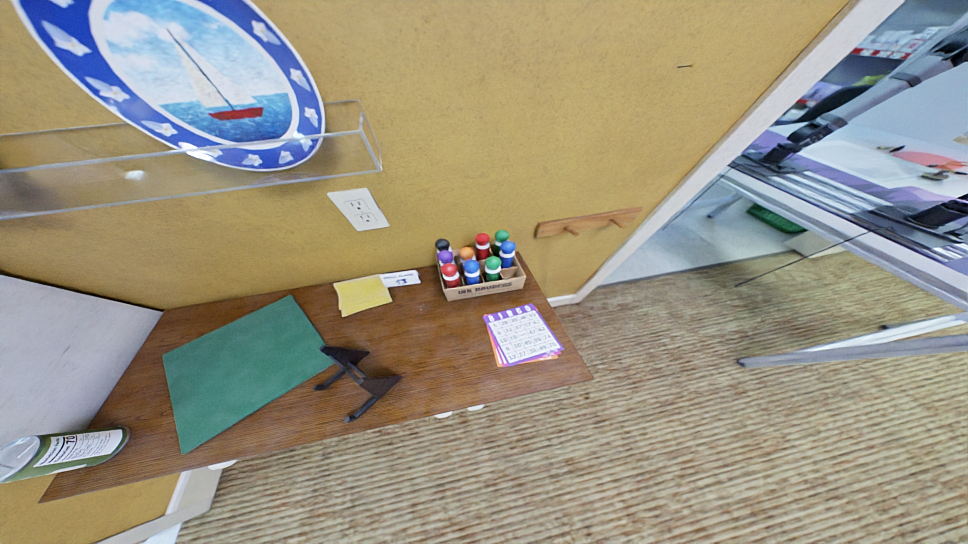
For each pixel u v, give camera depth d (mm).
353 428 410
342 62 258
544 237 671
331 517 833
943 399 986
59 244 391
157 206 365
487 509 830
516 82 309
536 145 399
